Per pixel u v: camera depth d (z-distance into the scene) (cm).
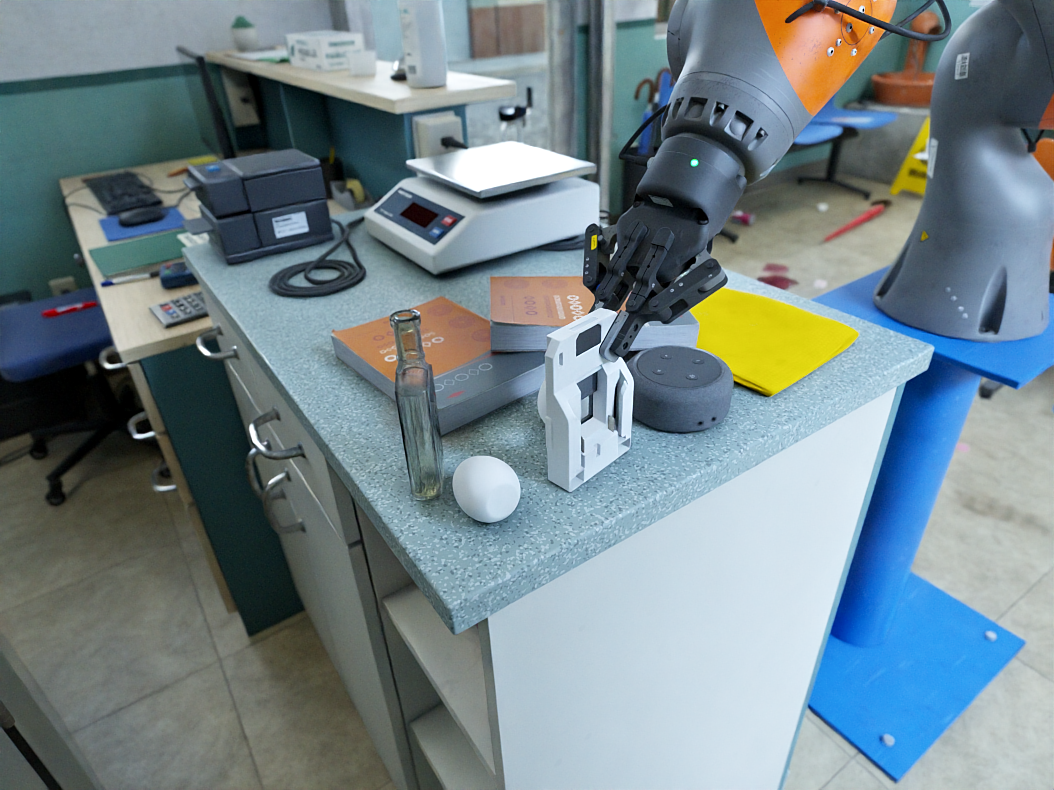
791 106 49.6
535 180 94.5
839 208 395.2
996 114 89.4
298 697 139.4
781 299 82.7
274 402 86.0
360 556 78.1
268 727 134.1
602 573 54.1
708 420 59.2
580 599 53.9
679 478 54.7
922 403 111.0
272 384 82.5
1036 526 171.5
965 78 89.2
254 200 98.8
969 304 96.9
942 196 96.5
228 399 126.3
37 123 216.1
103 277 140.8
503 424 62.3
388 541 53.0
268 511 97.8
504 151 109.2
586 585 53.5
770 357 68.6
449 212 94.5
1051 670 137.2
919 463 116.3
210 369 122.0
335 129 185.5
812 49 48.4
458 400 61.0
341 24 245.8
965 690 132.9
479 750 65.9
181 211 181.1
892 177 428.6
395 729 95.6
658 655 66.2
